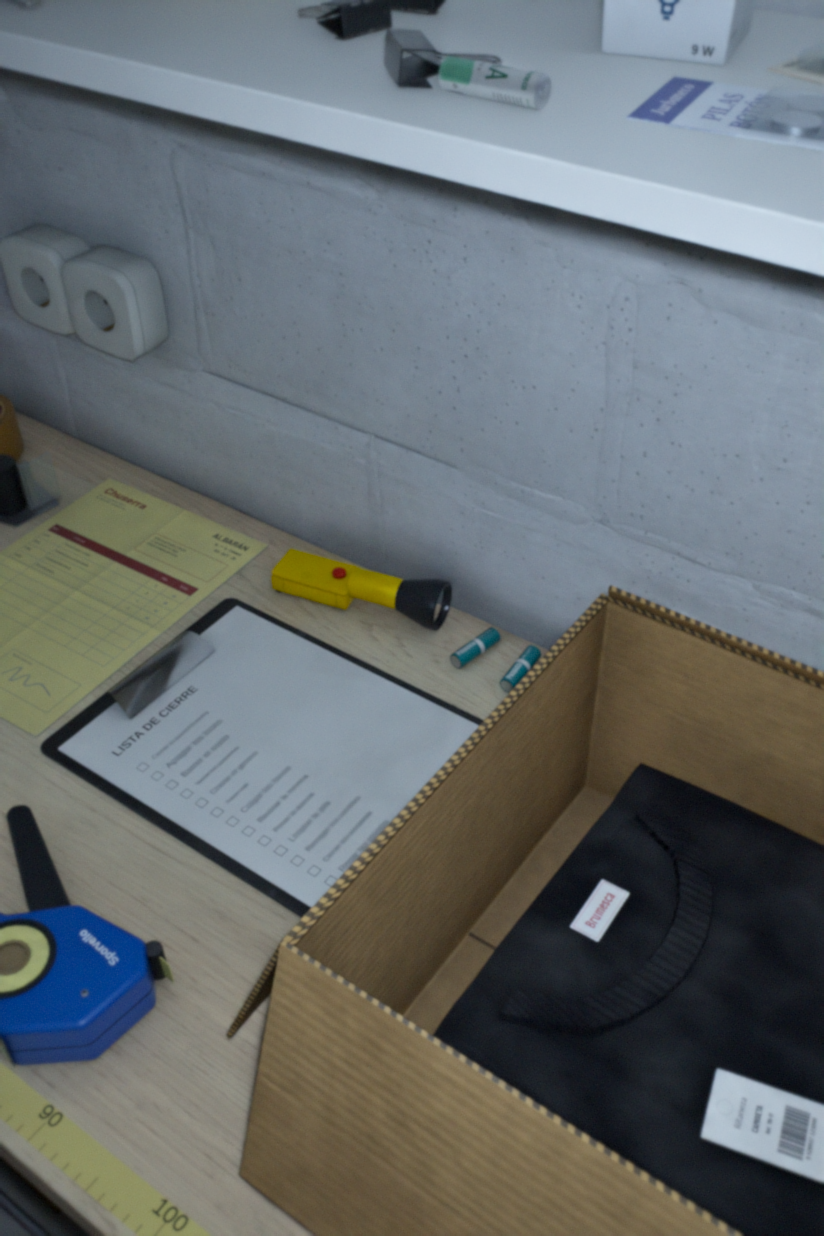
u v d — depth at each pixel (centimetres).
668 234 45.4
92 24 61.9
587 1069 62.8
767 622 86.7
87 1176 68.8
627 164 46.0
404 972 73.2
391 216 86.5
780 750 76.2
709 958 67.4
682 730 80.6
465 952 79.2
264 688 98.3
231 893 83.6
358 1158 58.7
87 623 105.2
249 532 115.0
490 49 57.4
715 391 78.6
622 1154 59.6
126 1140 70.4
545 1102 61.7
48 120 102.7
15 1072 73.8
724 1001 65.4
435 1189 56.2
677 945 67.6
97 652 102.4
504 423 91.1
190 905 82.9
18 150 107.7
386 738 93.8
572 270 79.9
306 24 61.2
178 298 106.0
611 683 82.2
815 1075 62.1
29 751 94.0
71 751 93.3
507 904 82.0
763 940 68.2
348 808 88.6
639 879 71.6
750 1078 62.0
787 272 71.1
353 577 104.3
